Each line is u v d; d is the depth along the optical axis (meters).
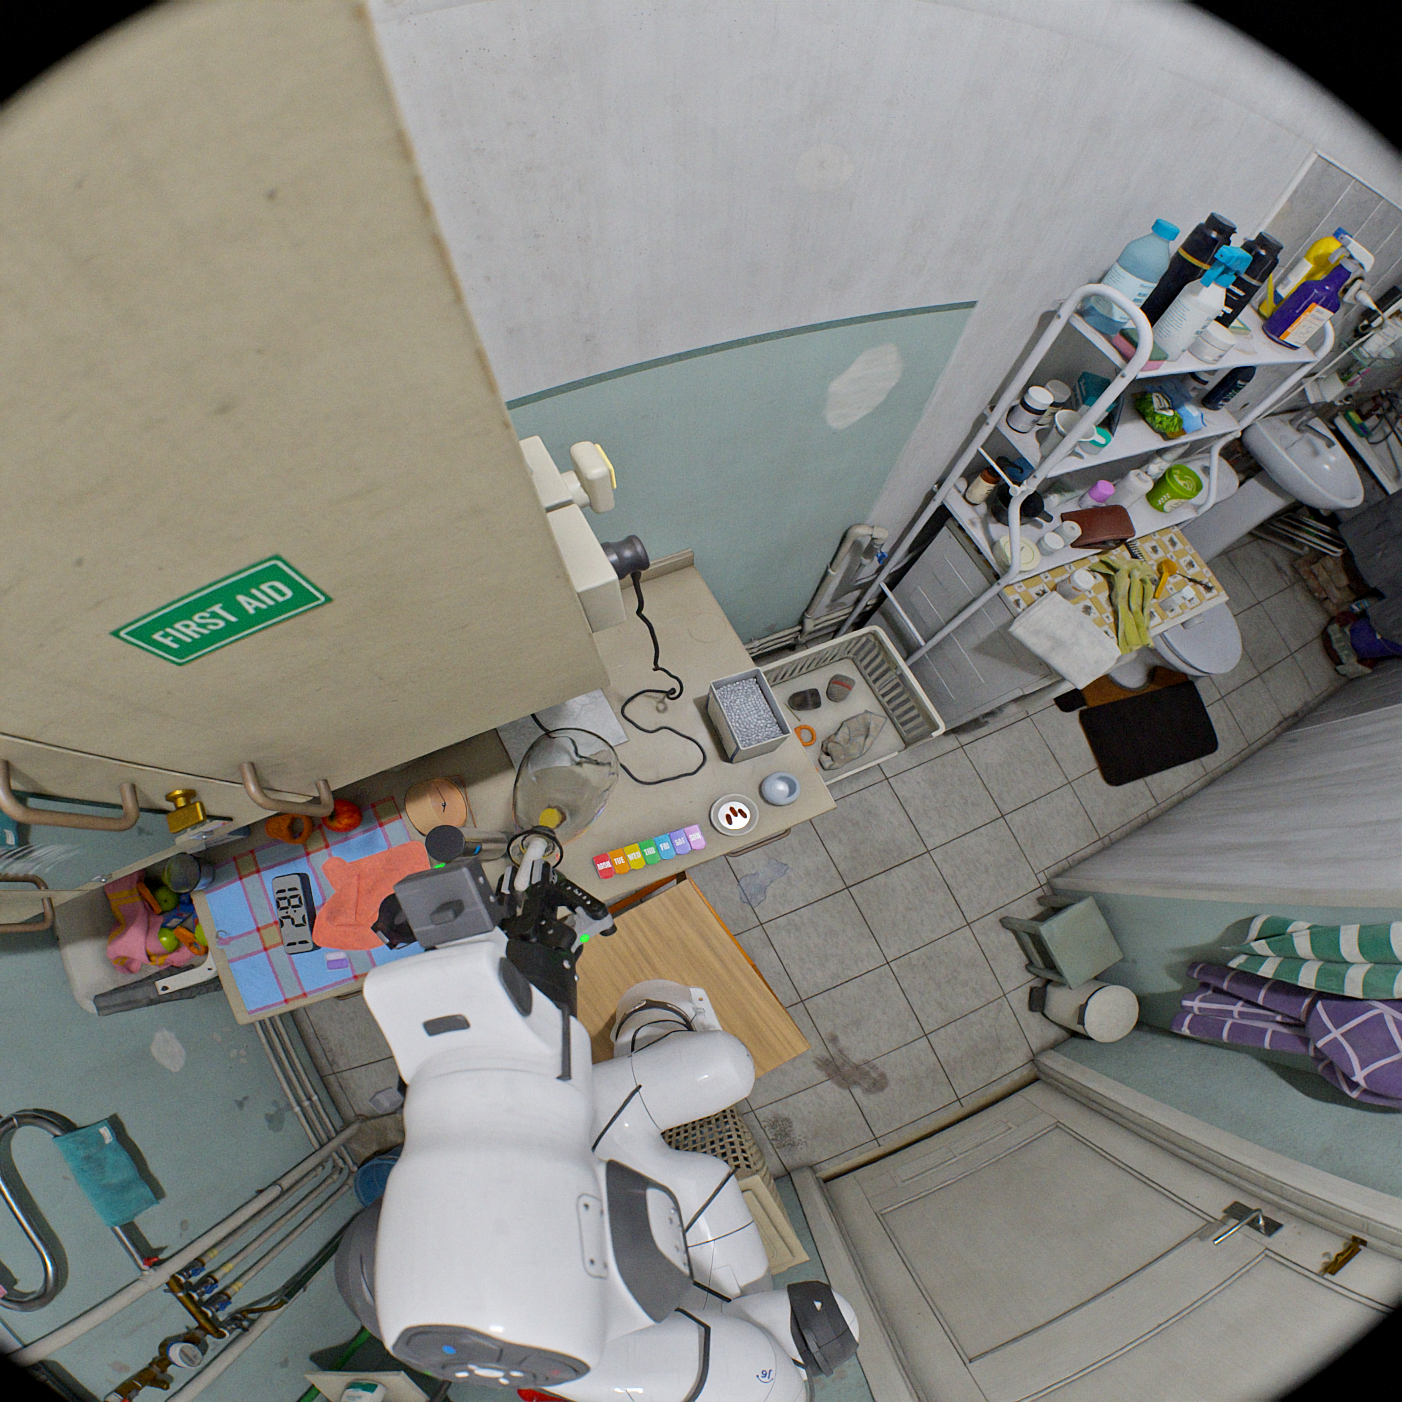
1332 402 1.389
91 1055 0.912
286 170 0.079
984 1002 1.675
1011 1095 1.577
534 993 0.261
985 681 1.321
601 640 1.051
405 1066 0.234
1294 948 0.797
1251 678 1.959
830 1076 1.625
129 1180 0.733
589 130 0.304
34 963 0.899
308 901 0.911
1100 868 1.638
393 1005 0.231
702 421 0.718
